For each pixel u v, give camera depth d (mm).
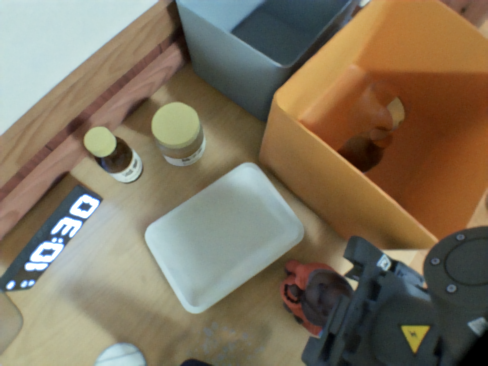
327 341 200
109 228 397
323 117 433
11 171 339
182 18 360
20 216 400
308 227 381
